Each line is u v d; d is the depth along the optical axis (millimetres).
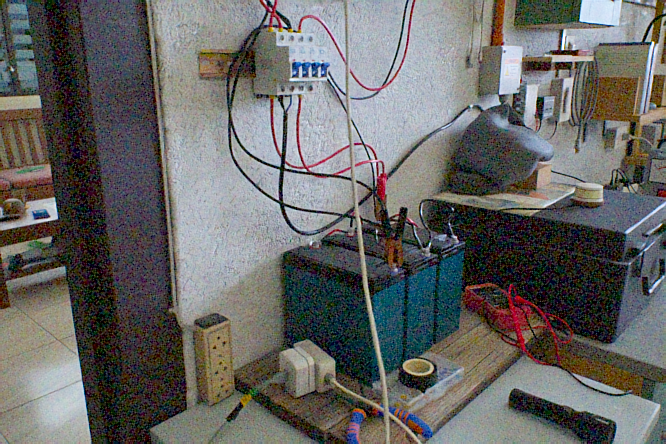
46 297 2974
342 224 977
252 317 858
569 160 1746
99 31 611
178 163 710
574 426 716
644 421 754
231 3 724
